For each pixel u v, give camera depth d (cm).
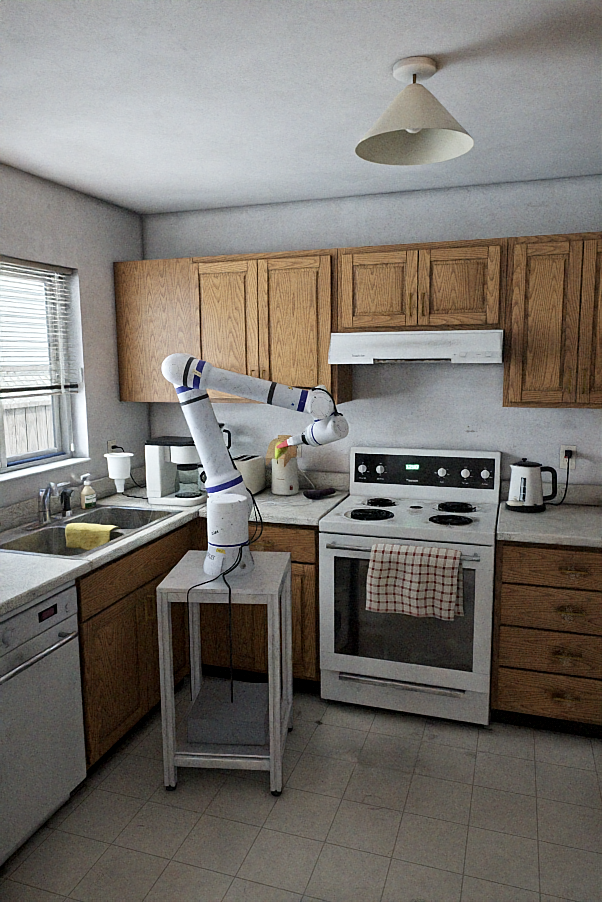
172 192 319.4
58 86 194.3
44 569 224.8
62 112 214.7
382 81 192.7
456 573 266.1
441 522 285.2
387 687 292.3
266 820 230.7
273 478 342.3
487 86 197.0
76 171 282.3
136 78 189.2
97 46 169.6
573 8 153.1
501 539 268.9
